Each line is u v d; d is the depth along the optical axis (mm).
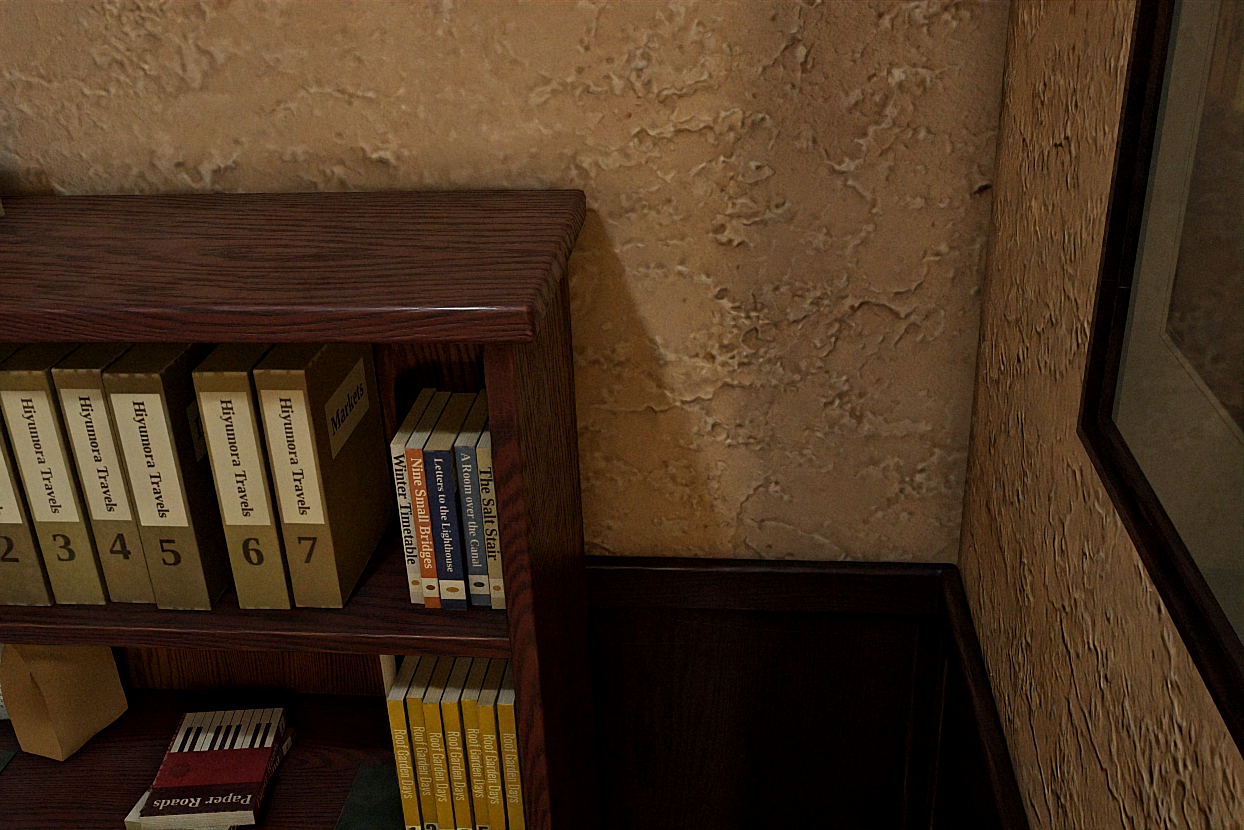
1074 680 780
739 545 1235
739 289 1118
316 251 933
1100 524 725
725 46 1027
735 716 1320
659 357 1155
